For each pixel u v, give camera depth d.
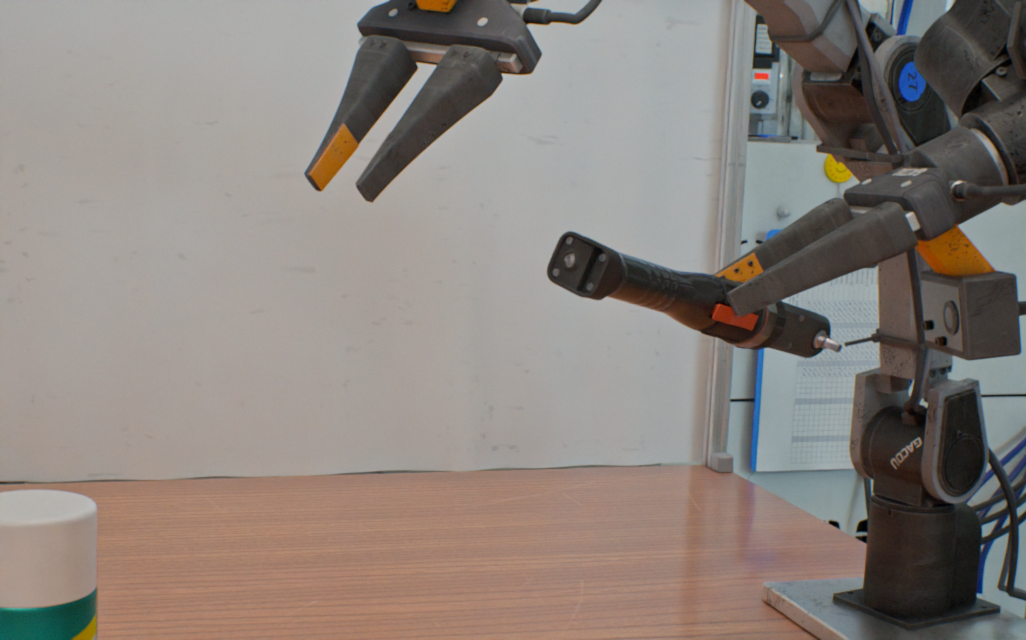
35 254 1.482
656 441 1.704
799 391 2.116
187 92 1.501
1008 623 1.161
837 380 2.131
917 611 1.153
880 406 1.183
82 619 0.726
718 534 1.430
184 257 1.522
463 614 1.175
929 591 1.152
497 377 1.638
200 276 1.532
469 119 1.582
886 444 1.156
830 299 2.109
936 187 0.825
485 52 0.835
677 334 1.695
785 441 2.121
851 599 1.186
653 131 1.645
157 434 1.535
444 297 1.604
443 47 0.864
